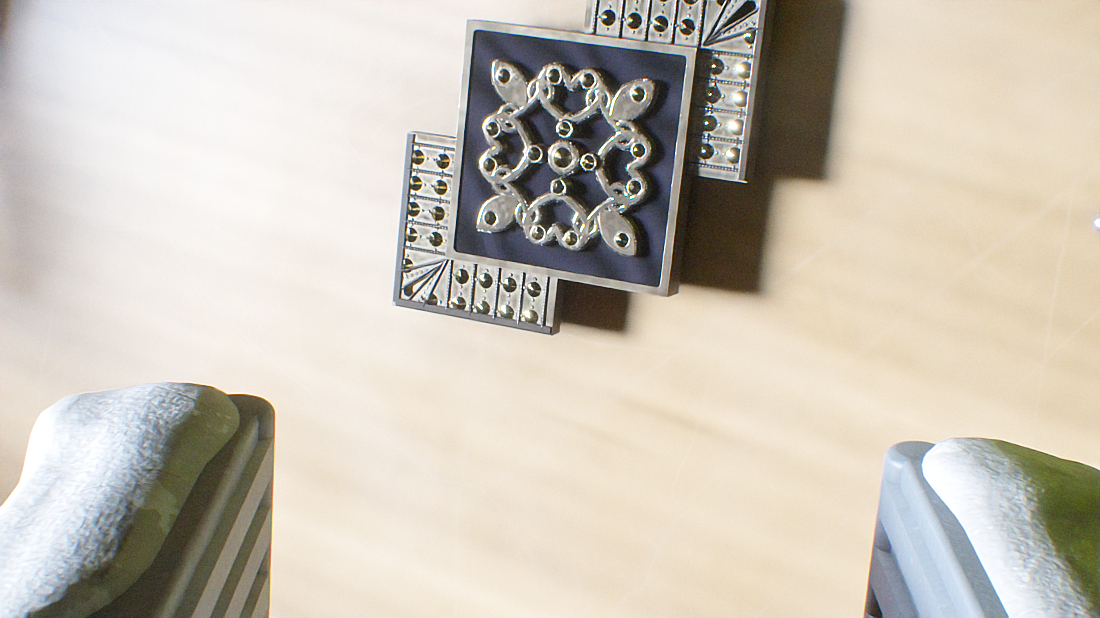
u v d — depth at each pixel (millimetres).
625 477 213
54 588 91
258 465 112
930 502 109
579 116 201
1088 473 112
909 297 197
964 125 192
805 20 197
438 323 219
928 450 116
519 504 218
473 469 220
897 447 116
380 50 218
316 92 222
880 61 195
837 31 196
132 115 232
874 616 118
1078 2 187
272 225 226
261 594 116
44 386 243
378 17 217
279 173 225
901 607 110
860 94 196
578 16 207
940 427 198
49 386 243
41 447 108
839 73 197
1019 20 189
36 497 102
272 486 117
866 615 119
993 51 190
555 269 205
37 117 238
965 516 107
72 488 102
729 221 204
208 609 99
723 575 209
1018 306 193
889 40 194
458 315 212
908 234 196
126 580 93
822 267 200
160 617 91
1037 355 193
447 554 223
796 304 202
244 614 113
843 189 198
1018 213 192
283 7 222
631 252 200
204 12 226
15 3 237
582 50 201
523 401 216
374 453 225
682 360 208
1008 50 190
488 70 205
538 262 206
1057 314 191
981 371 195
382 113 219
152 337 236
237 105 226
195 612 96
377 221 221
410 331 221
